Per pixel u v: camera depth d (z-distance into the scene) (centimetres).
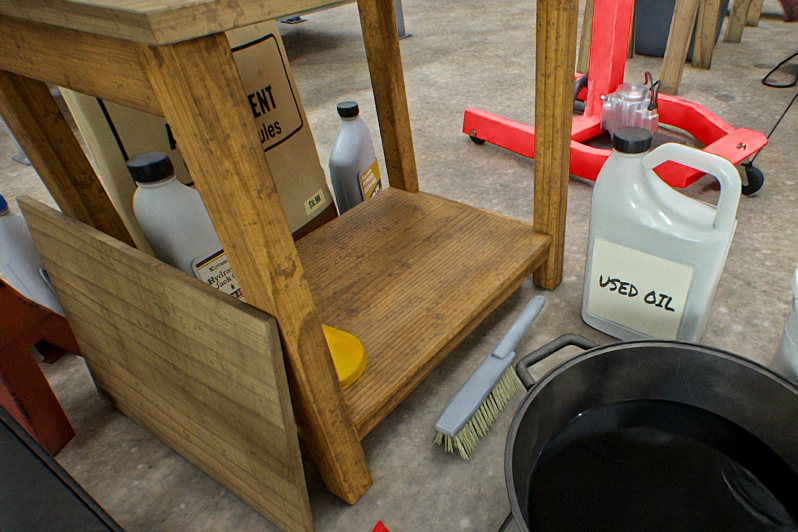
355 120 103.2
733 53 207.8
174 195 57.8
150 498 65.6
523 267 82.6
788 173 128.9
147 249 76.2
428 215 93.7
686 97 171.0
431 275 80.0
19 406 68.1
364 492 65.3
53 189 56.7
